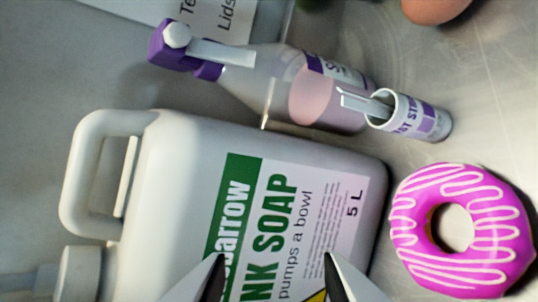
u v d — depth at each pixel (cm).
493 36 28.7
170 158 23.4
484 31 29.3
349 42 43.5
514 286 24.8
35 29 30.9
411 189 28.5
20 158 32.0
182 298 8.3
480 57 29.2
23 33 30.6
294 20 41.8
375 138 37.3
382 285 33.6
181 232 24.1
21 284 25.1
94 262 26.4
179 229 24.1
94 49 33.4
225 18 38.7
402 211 29.1
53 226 34.4
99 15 33.1
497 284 23.0
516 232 22.5
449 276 24.9
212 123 25.5
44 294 25.6
